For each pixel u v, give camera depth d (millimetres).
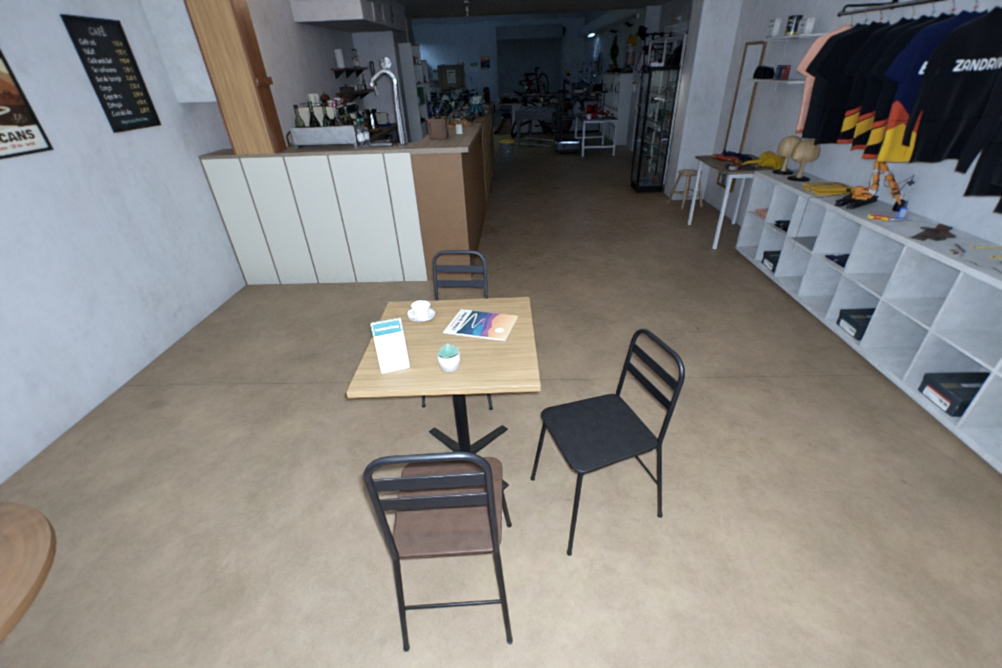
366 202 3790
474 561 1788
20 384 2315
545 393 2682
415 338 1874
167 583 1753
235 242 4006
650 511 1958
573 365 2919
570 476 2138
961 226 2588
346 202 3794
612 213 5790
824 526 1867
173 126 3372
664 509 1964
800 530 1855
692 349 3032
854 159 3404
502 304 2113
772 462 2169
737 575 1704
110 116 2833
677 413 2491
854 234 3230
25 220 2352
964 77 2169
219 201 3814
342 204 3804
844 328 3037
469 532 1405
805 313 3398
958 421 2267
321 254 4048
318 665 1493
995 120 1868
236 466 2266
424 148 3553
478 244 4900
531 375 1624
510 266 4387
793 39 4128
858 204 3024
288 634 1579
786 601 1617
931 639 1497
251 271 4153
